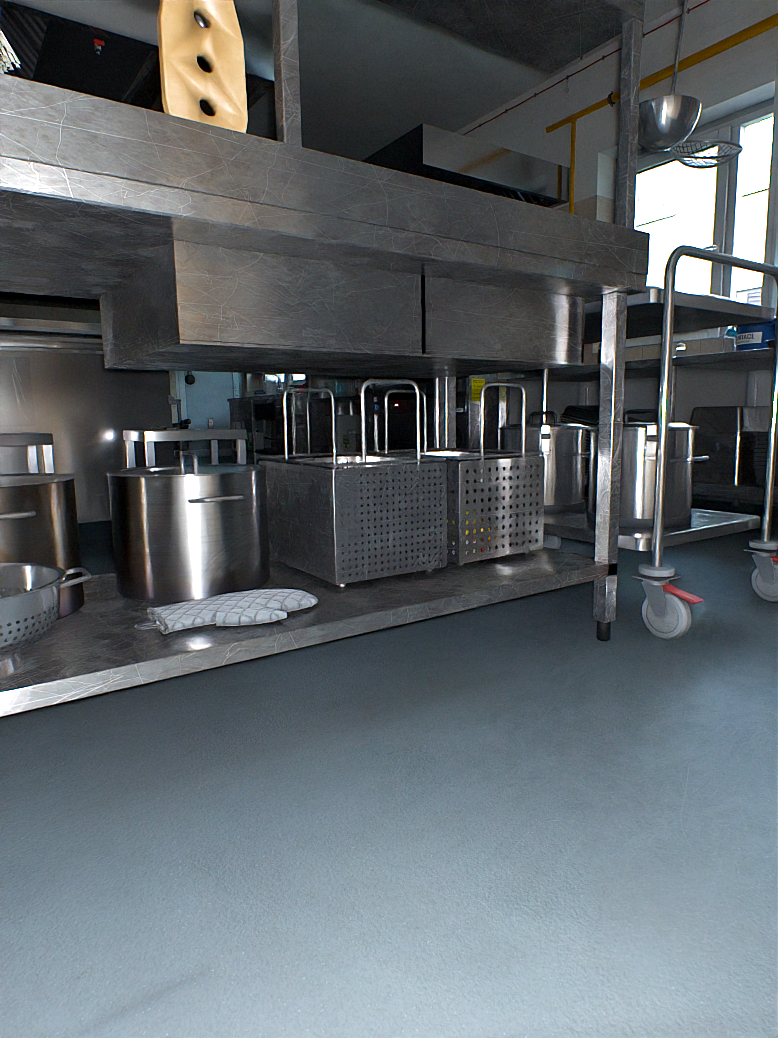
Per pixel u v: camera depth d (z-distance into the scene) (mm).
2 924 731
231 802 959
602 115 4675
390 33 4399
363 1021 607
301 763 1065
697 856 827
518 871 805
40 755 1103
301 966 669
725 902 749
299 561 1511
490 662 1493
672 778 1006
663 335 1548
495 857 831
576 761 1059
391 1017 611
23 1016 617
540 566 1558
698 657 1506
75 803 962
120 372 2764
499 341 1422
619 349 1516
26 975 663
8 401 2545
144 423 2842
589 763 1053
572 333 1551
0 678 917
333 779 1016
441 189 1145
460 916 733
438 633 1700
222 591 1314
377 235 1084
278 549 1605
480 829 888
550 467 2128
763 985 639
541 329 1491
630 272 1463
